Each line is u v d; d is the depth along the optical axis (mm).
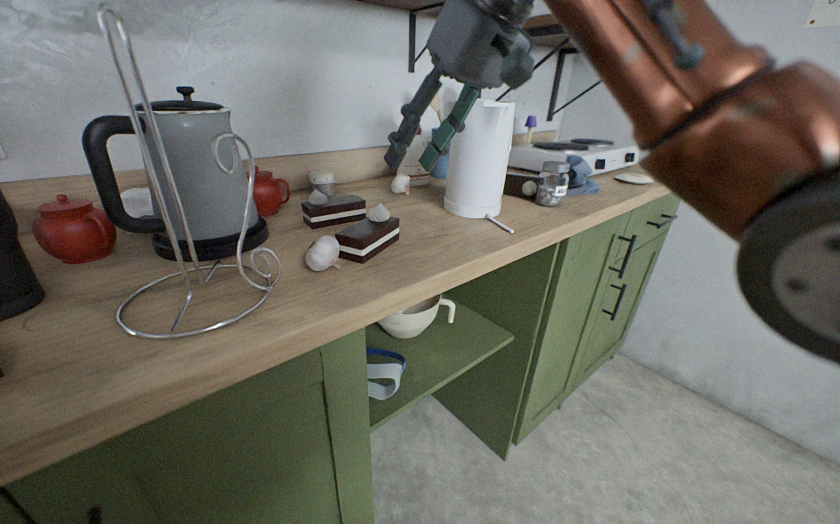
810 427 1239
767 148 175
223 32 716
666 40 196
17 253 398
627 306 1424
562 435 1296
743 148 183
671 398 1462
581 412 1391
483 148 670
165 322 397
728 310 1328
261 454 459
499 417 1153
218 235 538
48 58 583
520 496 1097
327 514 610
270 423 448
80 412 286
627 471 1175
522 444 1260
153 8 639
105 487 336
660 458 1219
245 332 383
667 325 1509
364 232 545
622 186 1020
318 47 841
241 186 556
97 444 317
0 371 317
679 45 187
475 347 947
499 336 992
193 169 494
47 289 457
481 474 1159
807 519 1050
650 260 1373
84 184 657
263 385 409
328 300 443
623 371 1600
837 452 1202
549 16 924
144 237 620
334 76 891
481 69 374
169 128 469
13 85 571
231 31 724
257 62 774
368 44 916
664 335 1530
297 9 784
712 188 201
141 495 364
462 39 341
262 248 428
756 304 193
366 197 874
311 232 654
